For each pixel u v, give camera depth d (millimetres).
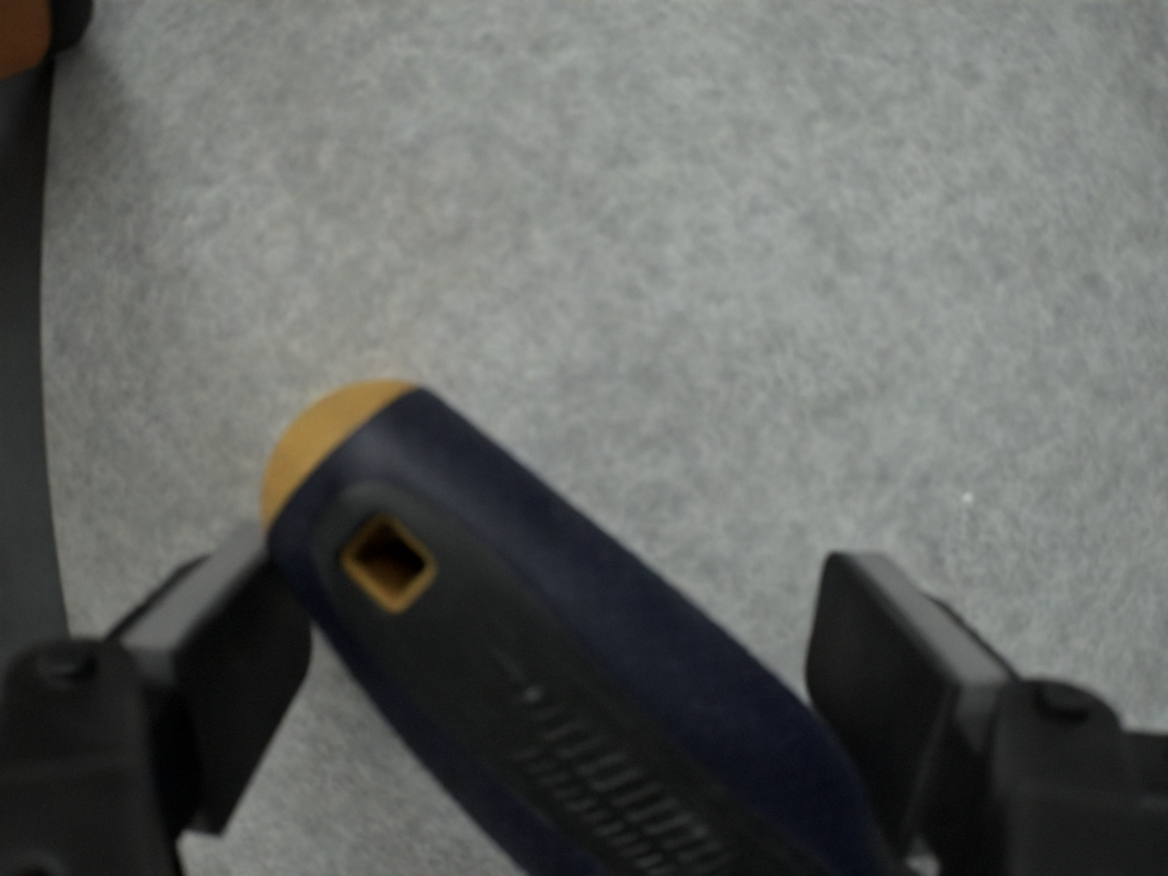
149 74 96
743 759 73
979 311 103
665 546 106
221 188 99
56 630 111
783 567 107
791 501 106
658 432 104
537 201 100
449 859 112
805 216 101
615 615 75
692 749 73
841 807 76
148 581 106
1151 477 106
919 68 98
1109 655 110
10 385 105
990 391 104
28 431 106
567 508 81
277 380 102
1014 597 108
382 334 102
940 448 105
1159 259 102
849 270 102
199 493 104
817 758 76
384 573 81
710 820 74
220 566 78
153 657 61
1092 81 98
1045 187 100
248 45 96
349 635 77
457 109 98
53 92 96
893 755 74
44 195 102
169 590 80
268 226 100
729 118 99
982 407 104
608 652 74
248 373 102
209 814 65
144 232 99
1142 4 96
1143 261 102
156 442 103
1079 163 100
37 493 108
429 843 112
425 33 97
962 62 98
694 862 75
